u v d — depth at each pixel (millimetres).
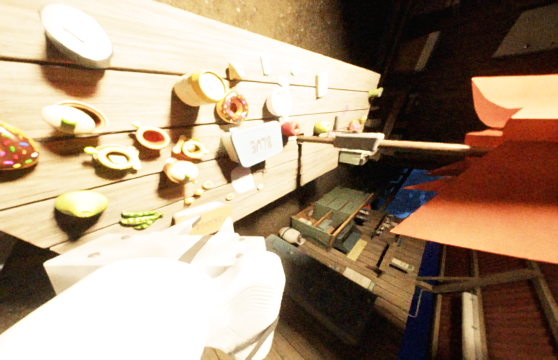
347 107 924
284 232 2648
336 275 1901
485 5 1517
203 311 73
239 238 140
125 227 401
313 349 1579
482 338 1327
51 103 245
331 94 752
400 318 1769
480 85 367
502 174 326
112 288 63
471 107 1915
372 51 2128
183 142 388
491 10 1512
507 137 306
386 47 1911
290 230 2665
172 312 63
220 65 379
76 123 232
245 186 635
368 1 1628
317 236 2567
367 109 1166
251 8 953
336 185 3892
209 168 487
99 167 316
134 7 257
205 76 276
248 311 77
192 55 335
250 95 469
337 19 1455
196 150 418
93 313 53
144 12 266
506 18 1490
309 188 2827
